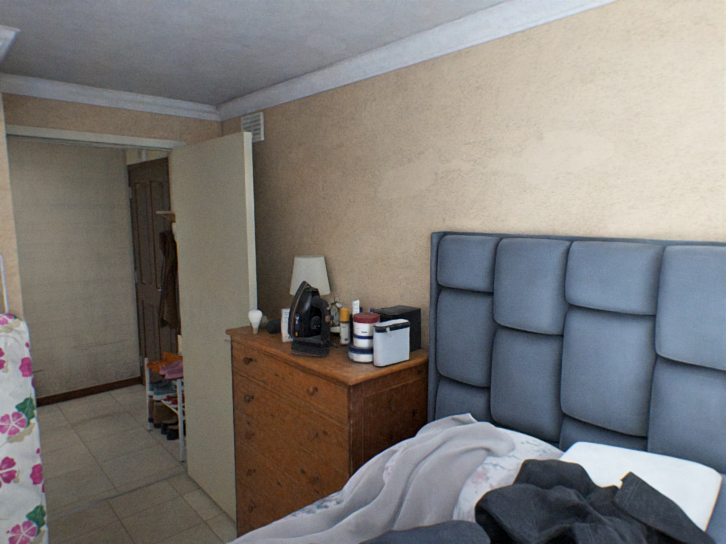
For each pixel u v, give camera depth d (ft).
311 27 5.633
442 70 5.850
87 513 9.174
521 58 5.090
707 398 3.731
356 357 5.743
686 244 3.959
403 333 5.731
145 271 14.658
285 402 6.342
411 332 6.134
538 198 5.077
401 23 5.516
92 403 14.304
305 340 5.968
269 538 4.248
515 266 4.816
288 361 6.207
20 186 13.376
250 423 7.127
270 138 8.823
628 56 4.346
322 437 5.777
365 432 5.515
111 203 14.845
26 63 7.138
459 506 3.746
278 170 8.721
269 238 9.157
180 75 7.657
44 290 13.949
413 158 6.310
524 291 4.757
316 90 7.656
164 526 8.764
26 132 8.060
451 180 5.887
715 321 3.621
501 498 2.650
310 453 6.007
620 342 4.161
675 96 4.110
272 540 4.103
